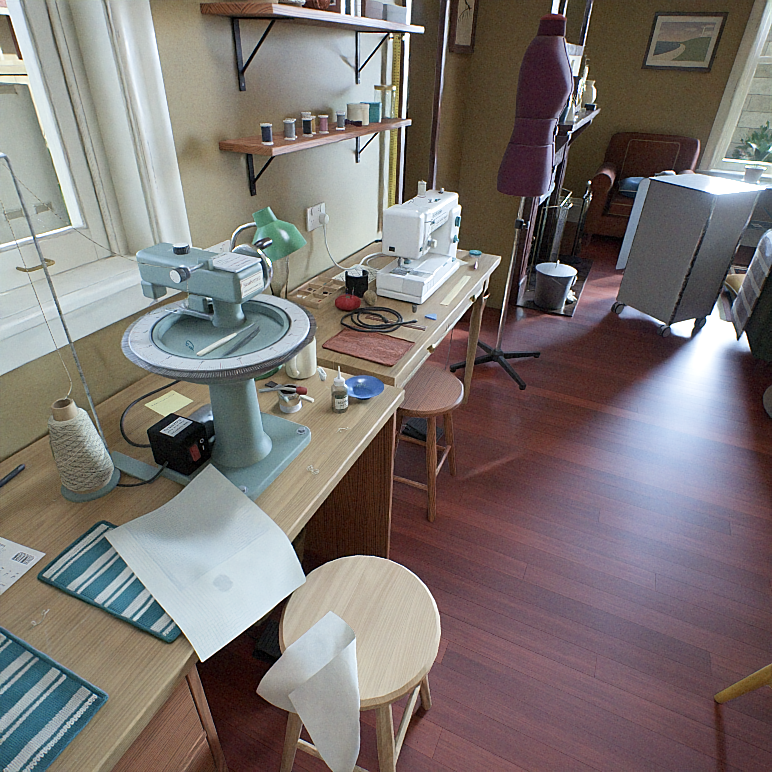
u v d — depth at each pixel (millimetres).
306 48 1558
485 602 1618
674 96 4659
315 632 986
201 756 838
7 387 998
